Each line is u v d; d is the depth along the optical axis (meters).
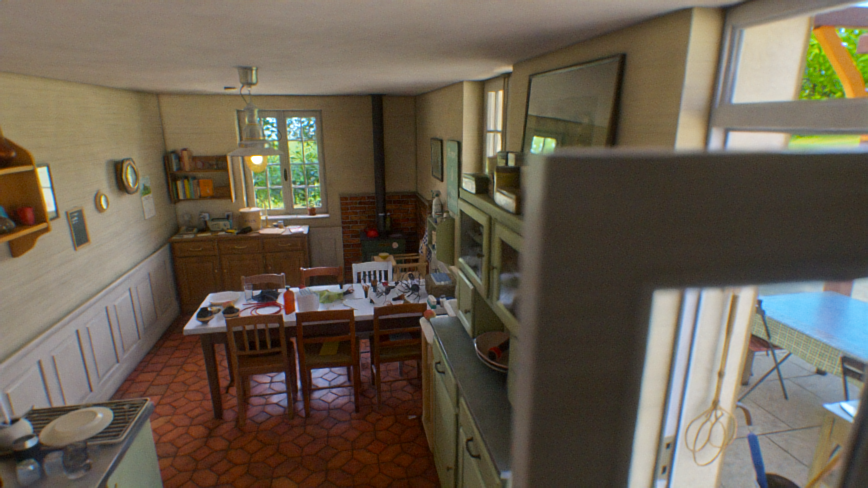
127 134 4.452
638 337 0.434
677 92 1.339
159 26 1.510
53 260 3.218
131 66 2.609
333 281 6.138
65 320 3.250
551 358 0.433
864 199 0.440
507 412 1.923
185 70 2.823
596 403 0.455
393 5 1.244
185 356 4.479
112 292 3.952
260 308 3.618
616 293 0.425
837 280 0.457
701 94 1.334
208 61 2.400
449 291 3.748
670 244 0.420
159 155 5.208
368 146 5.845
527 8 1.282
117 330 3.999
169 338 4.850
